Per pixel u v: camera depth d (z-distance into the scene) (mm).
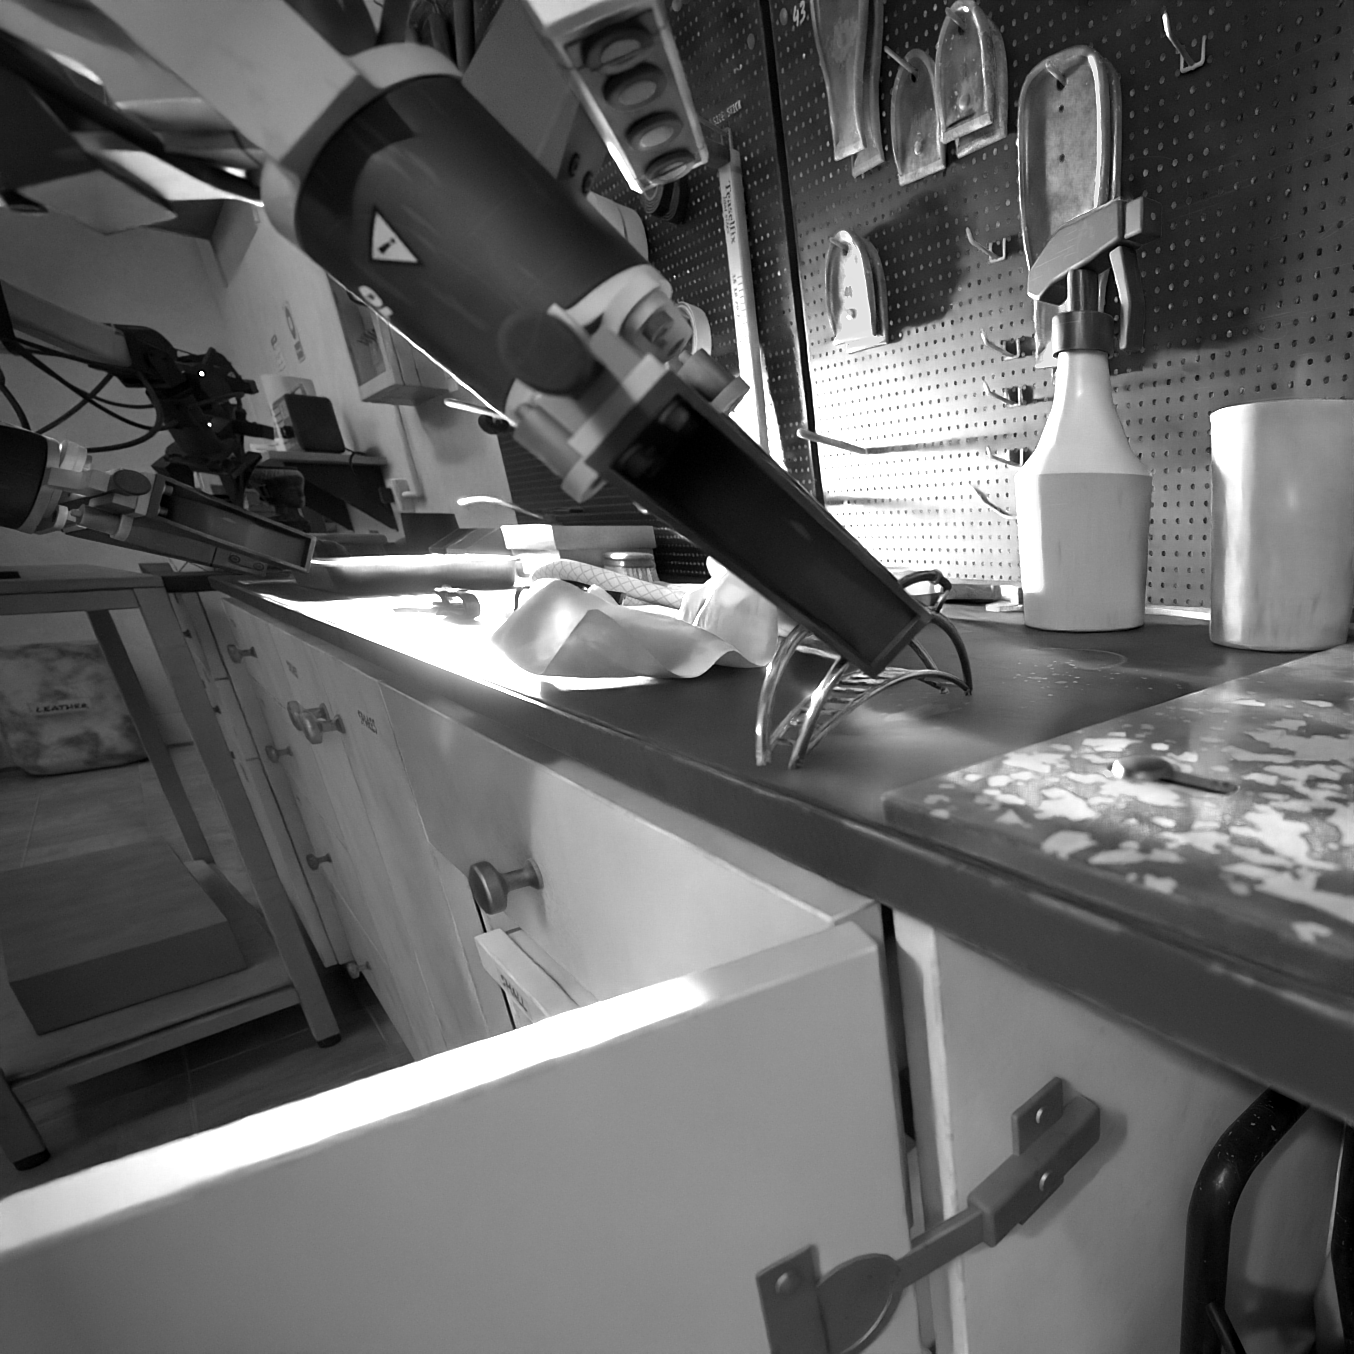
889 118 672
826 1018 181
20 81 139
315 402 2036
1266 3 466
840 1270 202
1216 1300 371
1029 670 356
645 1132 160
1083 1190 297
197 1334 122
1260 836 141
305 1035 1420
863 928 207
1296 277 496
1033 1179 244
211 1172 120
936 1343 267
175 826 2443
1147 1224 355
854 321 739
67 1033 1192
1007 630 503
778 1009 173
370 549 1527
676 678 340
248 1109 1237
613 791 297
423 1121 134
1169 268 547
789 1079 179
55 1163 1132
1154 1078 329
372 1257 134
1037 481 465
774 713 273
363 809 759
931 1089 223
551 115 169
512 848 400
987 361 674
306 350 2427
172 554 492
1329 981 106
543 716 294
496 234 163
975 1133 234
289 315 2439
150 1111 1233
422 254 160
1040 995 247
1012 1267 266
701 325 912
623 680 336
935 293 691
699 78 821
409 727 494
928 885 158
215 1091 1278
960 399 705
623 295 172
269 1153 123
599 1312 163
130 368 1253
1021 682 328
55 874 1521
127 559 3175
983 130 609
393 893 783
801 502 176
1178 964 120
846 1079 189
